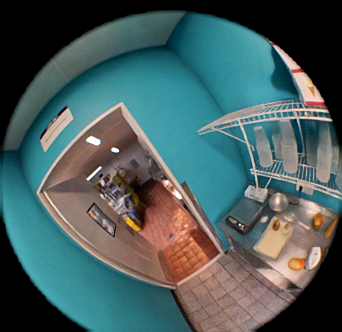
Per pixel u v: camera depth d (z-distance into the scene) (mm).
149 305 569
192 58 464
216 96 670
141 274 899
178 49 428
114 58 357
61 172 1575
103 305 267
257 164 788
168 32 232
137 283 810
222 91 585
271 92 278
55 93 257
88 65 275
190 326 380
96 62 300
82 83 351
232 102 598
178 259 1681
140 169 6996
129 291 613
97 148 2454
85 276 401
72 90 336
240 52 188
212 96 702
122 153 6386
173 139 683
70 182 878
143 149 6789
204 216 910
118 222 1422
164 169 709
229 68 364
